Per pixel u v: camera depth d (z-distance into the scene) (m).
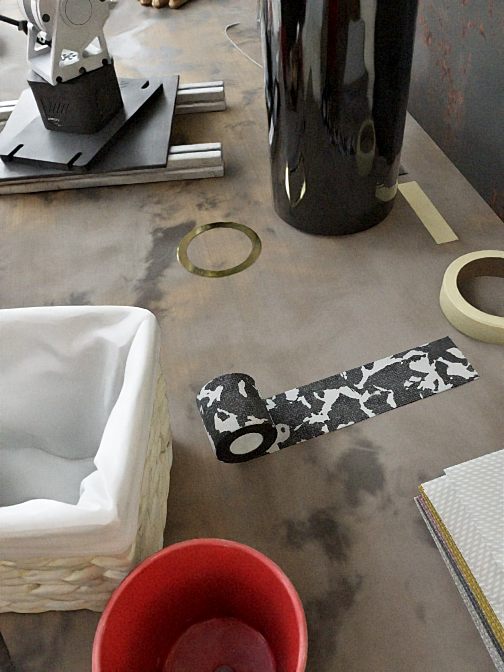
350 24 0.457
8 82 0.944
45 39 0.645
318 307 0.562
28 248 0.656
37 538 0.283
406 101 0.546
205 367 0.526
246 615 0.371
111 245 0.647
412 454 0.453
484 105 0.914
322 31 0.464
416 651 0.363
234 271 0.603
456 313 0.521
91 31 0.657
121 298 0.591
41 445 0.437
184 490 0.449
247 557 0.320
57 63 0.654
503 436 0.457
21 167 0.701
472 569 0.360
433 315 0.544
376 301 0.561
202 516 0.434
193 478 0.455
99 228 0.669
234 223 0.654
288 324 0.551
